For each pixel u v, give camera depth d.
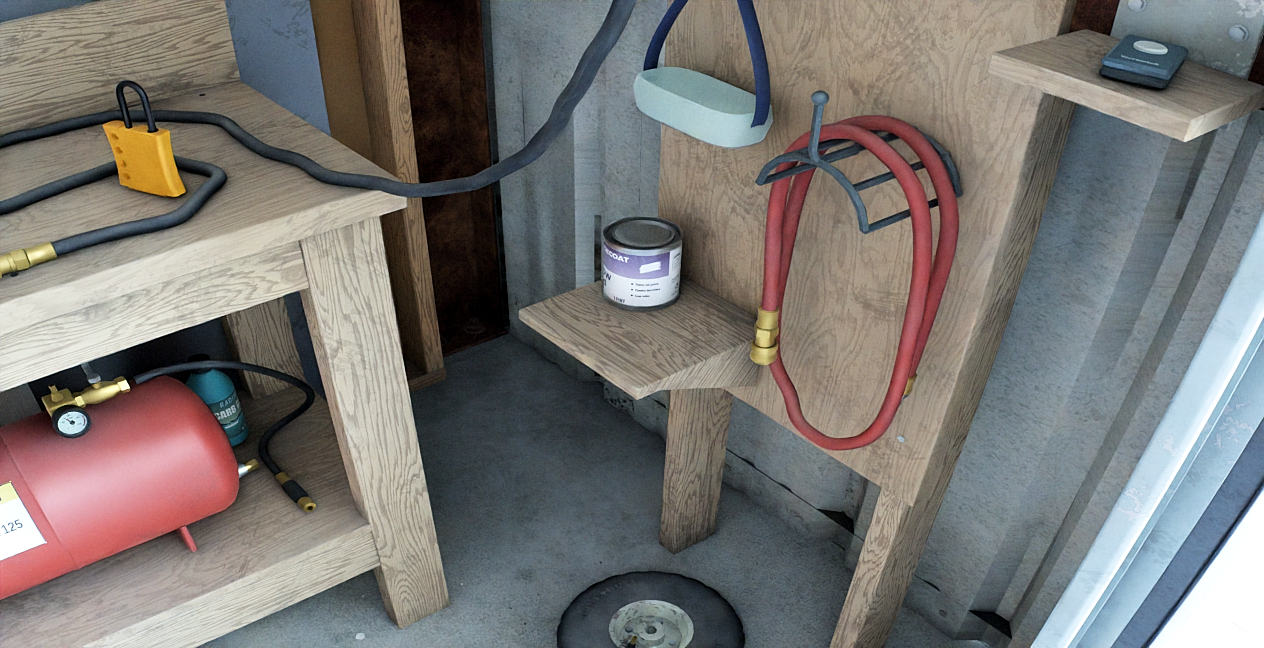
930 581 1.545
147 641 1.248
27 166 1.101
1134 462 1.153
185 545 1.338
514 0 1.679
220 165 1.097
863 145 0.872
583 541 1.740
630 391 1.118
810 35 0.965
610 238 1.201
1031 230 0.986
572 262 1.913
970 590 1.475
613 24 0.746
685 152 1.188
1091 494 1.226
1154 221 1.014
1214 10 0.678
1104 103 0.652
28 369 0.945
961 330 0.992
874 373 1.115
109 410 1.221
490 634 1.567
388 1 1.542
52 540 1.146
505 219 2.030
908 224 0.983
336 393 1.214
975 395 1.140
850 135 0.879
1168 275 1.049
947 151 0.908
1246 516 0.848
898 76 0.910
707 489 1.650
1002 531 1.371
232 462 1.283
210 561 1.316
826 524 1.710
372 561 1.433
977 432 1.328
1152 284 1.068
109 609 1.237
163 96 1.263
